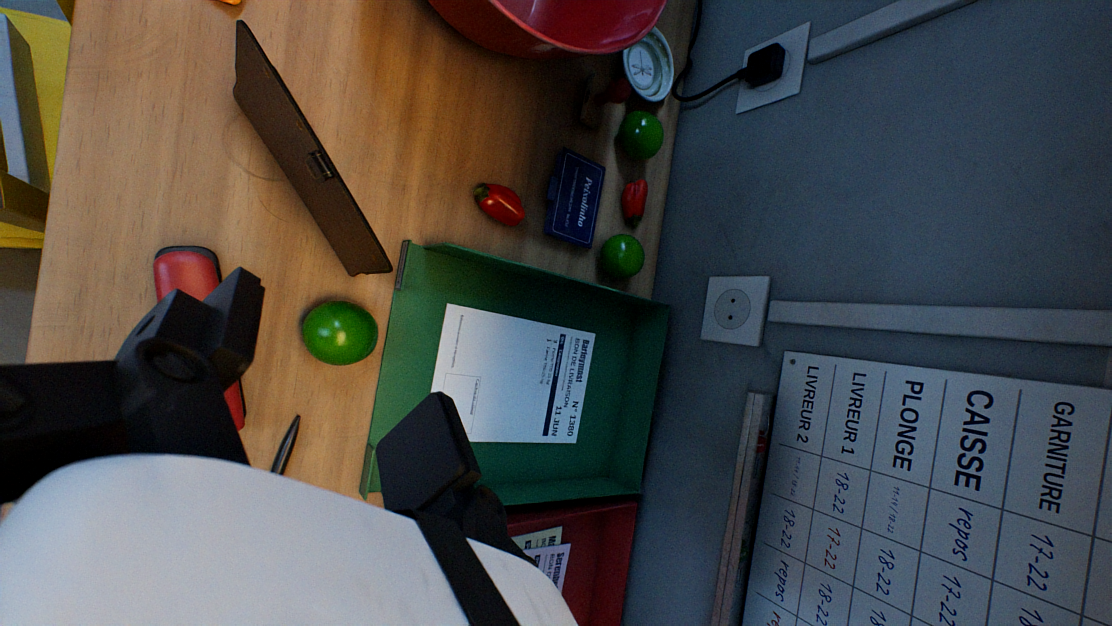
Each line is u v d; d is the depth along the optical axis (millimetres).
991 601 355
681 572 589
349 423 445
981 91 405
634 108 624
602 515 658
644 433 616
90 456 71
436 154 470
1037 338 350
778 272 532
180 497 53
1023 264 370
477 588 79
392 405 465
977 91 407
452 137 479
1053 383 342
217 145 367
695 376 608
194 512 53
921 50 444
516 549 135
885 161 456
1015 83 388
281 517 61
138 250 346
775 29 572
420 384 481
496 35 386
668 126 666
